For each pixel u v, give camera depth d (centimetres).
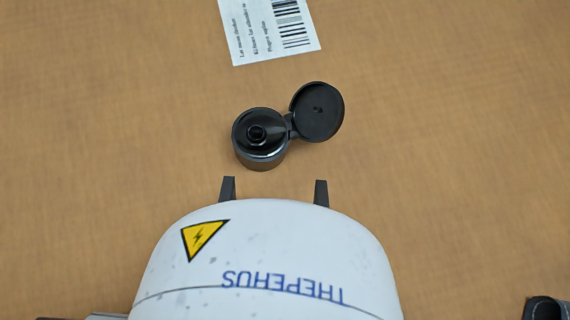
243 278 9.3
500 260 19.7
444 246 19.8
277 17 23.4
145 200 19.9
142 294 10.3
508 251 19.8
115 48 22.3
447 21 23.8
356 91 22.1
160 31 22.8
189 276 9.7
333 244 10.5
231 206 11.5
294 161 20.8
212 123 21.2
